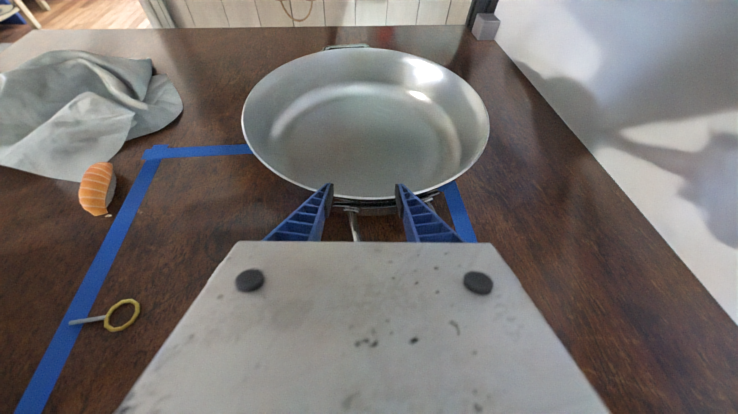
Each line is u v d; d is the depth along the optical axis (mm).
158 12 888
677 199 280
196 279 255
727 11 237
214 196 313
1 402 198
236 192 318
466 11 977
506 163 357
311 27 591
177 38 545
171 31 563
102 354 218
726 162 243
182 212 299
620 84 329
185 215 297
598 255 280
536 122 410
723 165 245
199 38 547
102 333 226
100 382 207
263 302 56
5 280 251
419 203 154
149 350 220
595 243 289
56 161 328
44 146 326
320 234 137
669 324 242
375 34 578
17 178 322
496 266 65
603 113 352
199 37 550
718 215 250
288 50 526
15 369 210
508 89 463
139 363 215
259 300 56
